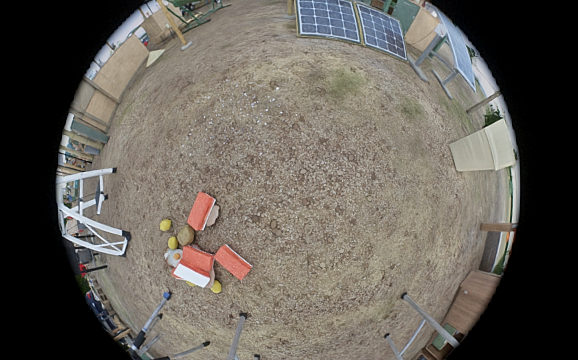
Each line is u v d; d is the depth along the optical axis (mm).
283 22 719
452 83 668
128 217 537
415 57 679
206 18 941
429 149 541
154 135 594
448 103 596
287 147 553
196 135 575
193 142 571
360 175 534
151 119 615
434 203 505
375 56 636
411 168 531
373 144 548
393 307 441
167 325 427
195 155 562
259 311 472
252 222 523
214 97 600
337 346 419
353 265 491
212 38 725
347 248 501
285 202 529
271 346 434
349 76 600
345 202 523
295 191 533
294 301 478
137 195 552
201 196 487
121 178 575
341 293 476
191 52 708
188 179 550
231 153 557
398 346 349
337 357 396
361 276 483
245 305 477
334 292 478
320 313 465
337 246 504
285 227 518
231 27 746
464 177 509
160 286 481
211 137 570
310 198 528
